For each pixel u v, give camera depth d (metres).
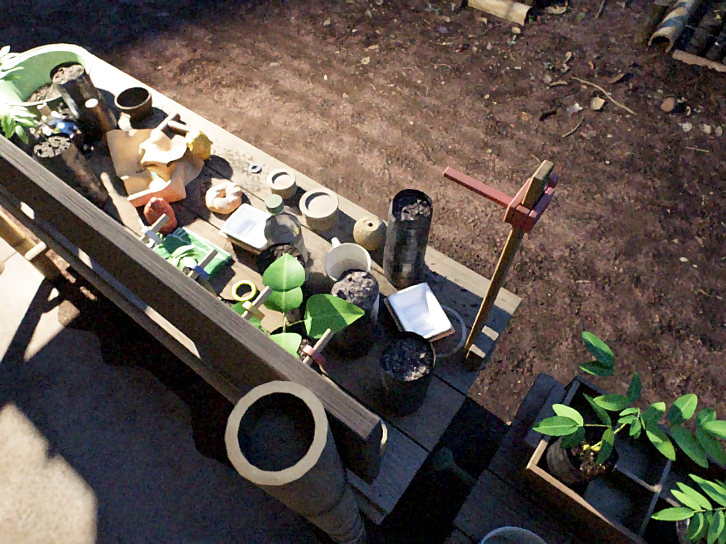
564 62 2.393
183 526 1.334
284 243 0.866
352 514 0.590
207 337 0.439
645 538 0.831
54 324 1.695
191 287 0.373
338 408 0.319
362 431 0.310
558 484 0.837
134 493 1.383
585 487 0.864
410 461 0.827
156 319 0.992
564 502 0.865
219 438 1.465
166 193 1.125
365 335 0.853
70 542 1.320
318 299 0.676
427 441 0.844
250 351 0.343
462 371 0.910
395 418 0.867
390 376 0.719
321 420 0.275
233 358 0.428
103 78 1.440
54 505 1.372
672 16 2.465
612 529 0.811
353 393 0.895
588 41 2.494
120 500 1.374
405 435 0.864
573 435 0.669
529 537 0.815
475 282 1.015
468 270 1.032
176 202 1.161
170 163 1.142
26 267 1.827
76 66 1.182
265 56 2.507
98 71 1.460
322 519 0.449
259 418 0.305
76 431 1.485
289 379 0.330
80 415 1.512
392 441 0.846
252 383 0.477
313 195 1.102
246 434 0.291
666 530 0.771
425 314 0.948
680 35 2.499
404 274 0.974
